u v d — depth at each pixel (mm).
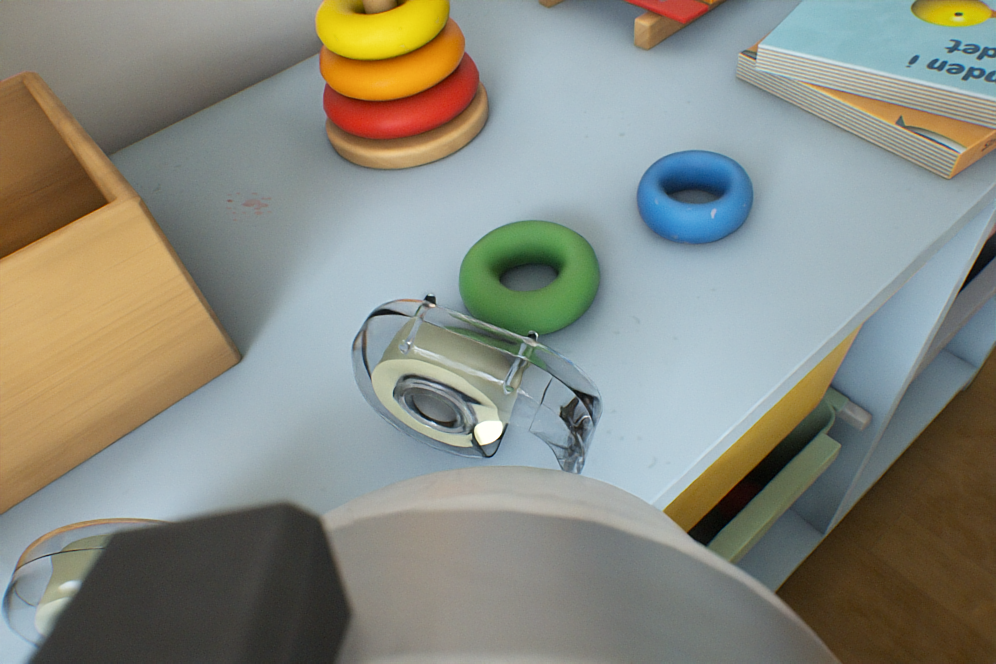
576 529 51
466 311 356
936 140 370
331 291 378
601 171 416
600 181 410
